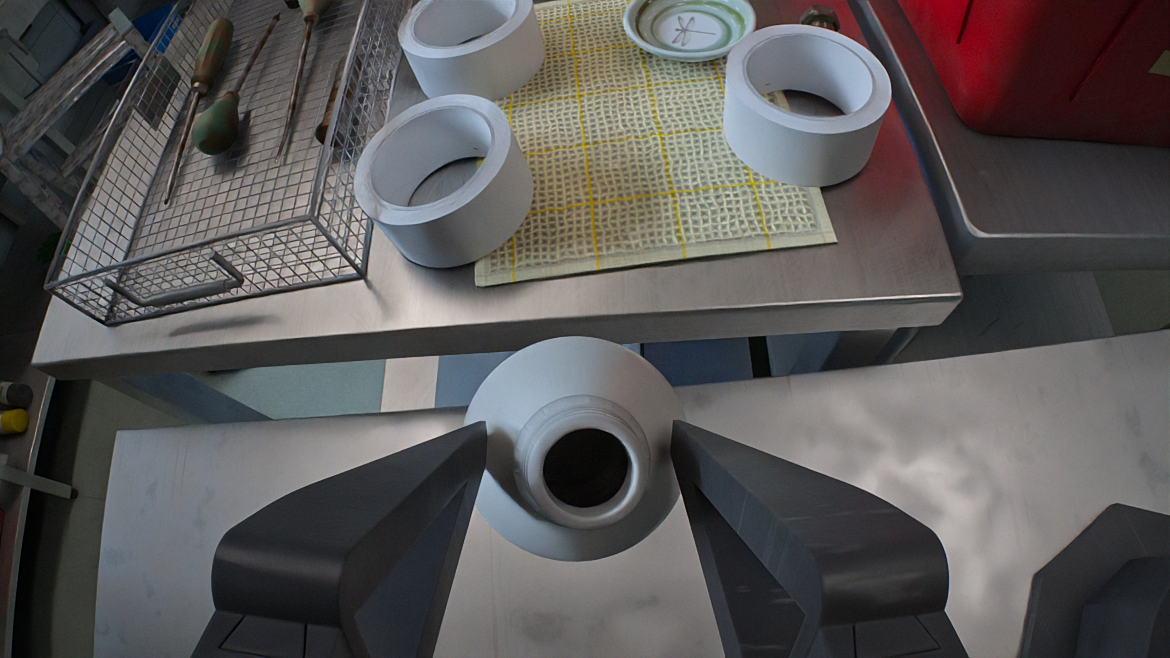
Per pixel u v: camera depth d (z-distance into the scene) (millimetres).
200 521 420
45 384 1332
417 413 428
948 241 344
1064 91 305
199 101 490
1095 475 328
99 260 432
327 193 405
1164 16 222
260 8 548
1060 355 365
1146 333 356
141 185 460
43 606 1277
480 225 332
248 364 395
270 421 445
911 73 398
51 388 1345
